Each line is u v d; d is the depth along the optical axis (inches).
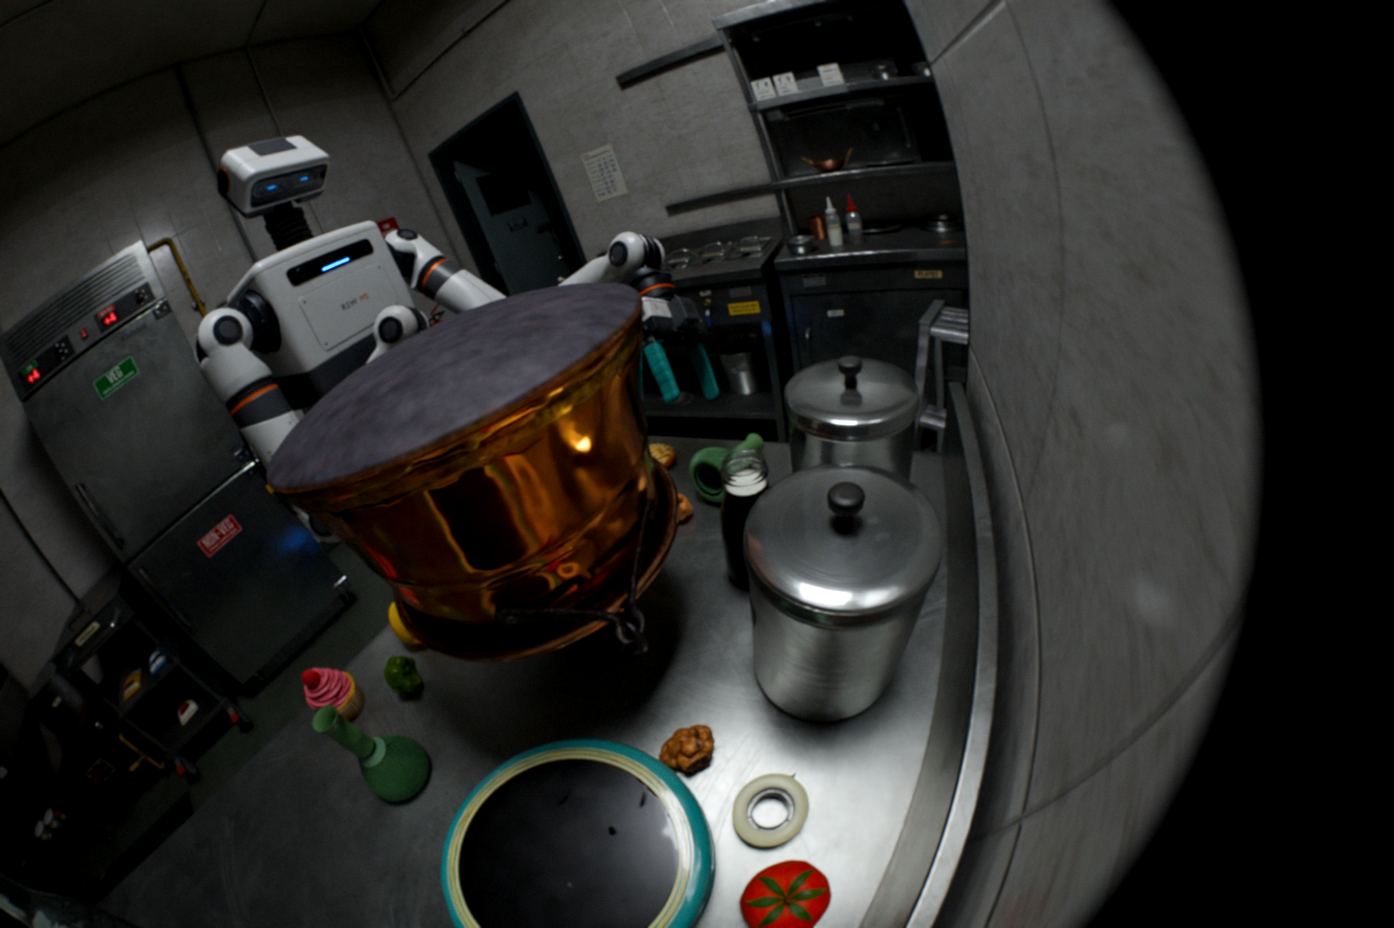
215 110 67.09
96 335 42.13
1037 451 5.79
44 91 26.84
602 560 10.58
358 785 13.26
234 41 61.10
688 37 53.47
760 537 9.60
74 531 53.69
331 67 85.68
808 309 55.32
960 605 8.40
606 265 22.46
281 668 69.97
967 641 6.89
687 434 87.49
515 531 8.93
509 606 10.23
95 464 43.56
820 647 7.96
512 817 9.23
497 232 124.14
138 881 7.94
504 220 126.26
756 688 11.79
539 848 8.22
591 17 59.42
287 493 8.29
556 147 84.82
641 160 76.16
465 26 73.12
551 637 10.48
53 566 49.34
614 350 8.37
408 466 7.19
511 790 10.00
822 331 55.72
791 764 9.15
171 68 54.30
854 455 11.93
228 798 13.25
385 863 10.07
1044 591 4.49
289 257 23.55
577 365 7.68
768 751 9.84
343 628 74.98
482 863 8.16
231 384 21.32
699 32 51.69
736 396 76.08
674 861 6.86
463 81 84.60
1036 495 5.69
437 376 8.32
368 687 17.91
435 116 96.11
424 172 111.31
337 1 67.49
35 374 34.76
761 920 4.98
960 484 10.85
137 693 45.62
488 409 7.19
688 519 19.95
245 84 70.32
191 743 56.47
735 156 64.59
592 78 69.22
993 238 7.41
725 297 60.38
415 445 7.11
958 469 11.36
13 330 30.76
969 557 8.48
